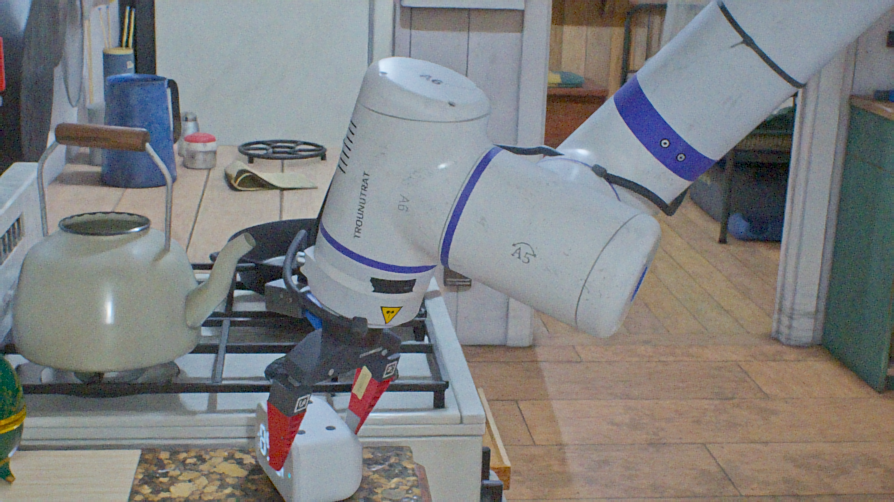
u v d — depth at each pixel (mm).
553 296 945
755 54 992
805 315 4356
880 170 3971
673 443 3558
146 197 2236
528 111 4065
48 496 1103
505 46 4018
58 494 1107
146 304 1319
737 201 5990
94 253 1317
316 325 1083
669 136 1029
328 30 3186
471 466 1345
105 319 1302
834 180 4255
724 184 5619
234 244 1333
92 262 1310
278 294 1091
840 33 983
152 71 3196
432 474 1343
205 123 3215
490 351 4223
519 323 4253
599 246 927
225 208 2180
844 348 4222
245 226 2069
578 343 4331
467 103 955
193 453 1205
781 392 3963
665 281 5079
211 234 2014
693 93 1014
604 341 4360
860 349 4103
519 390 3899
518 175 956
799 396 3936
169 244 1359
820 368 4183
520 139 4086
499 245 944
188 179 2385
